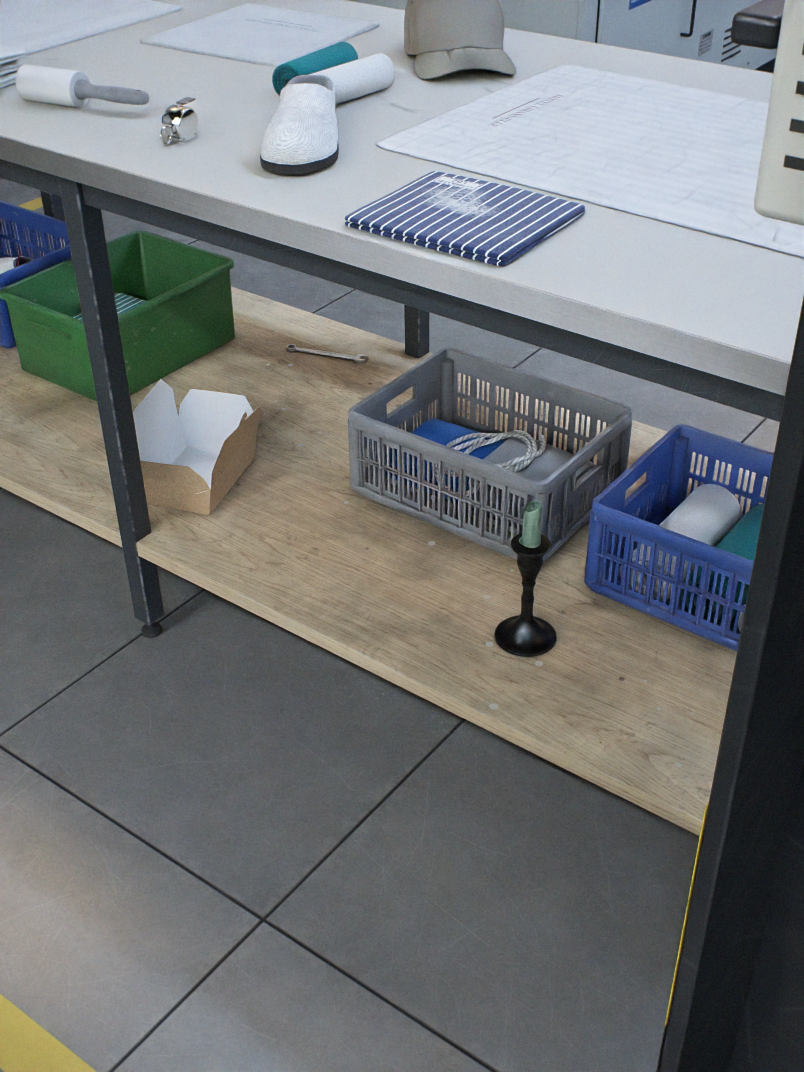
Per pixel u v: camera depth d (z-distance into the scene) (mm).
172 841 1920
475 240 1450
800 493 421
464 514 2135
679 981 577
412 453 2141
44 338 2567
